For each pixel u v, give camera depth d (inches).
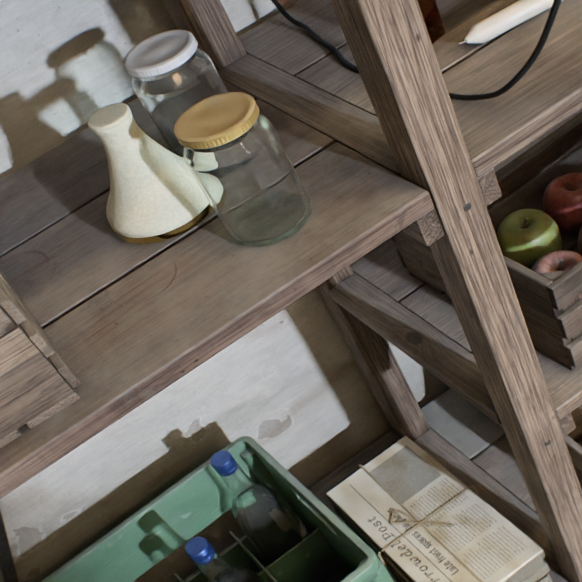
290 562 56.39
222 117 32.16
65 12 42.94
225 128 31.65
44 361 30.69
